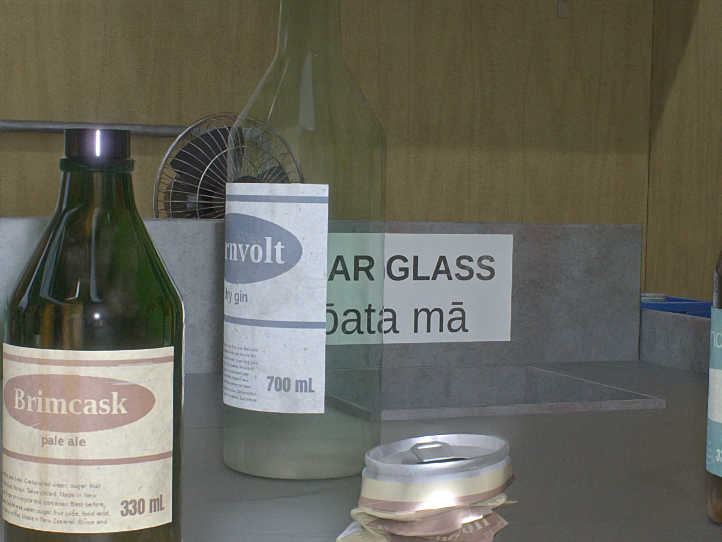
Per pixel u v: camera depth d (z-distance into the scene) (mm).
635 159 2759
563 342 1231
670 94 2702
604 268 1242
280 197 694
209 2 2427
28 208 2334
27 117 2325
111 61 2371
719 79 2559
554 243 1222
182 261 1101
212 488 682
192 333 1108
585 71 2707
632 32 2740
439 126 2600
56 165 2347
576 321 1235
